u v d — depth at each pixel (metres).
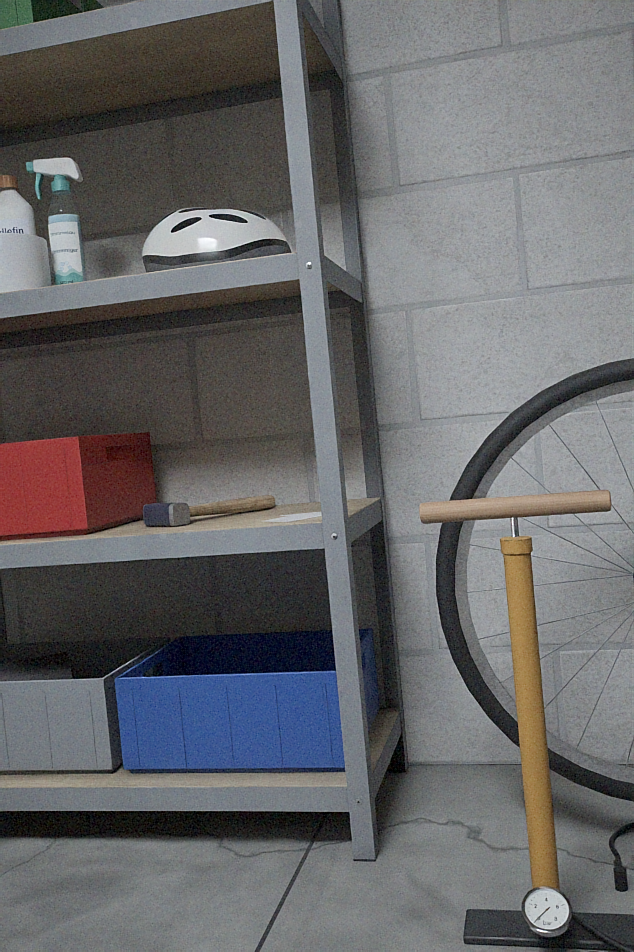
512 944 1.175
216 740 1.534
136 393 1.904
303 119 1.387
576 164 1.683
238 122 1.818
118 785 1.533
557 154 1.688
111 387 1.916
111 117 1.869
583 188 1.681
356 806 1.436
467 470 1.390
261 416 1.845
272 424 1.841
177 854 1.525
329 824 1.585
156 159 1.862
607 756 1.735
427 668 1.802
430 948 1.189
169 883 1.428
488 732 1.783
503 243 1.720
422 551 1.791
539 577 1.743
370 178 1.768
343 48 1.753
